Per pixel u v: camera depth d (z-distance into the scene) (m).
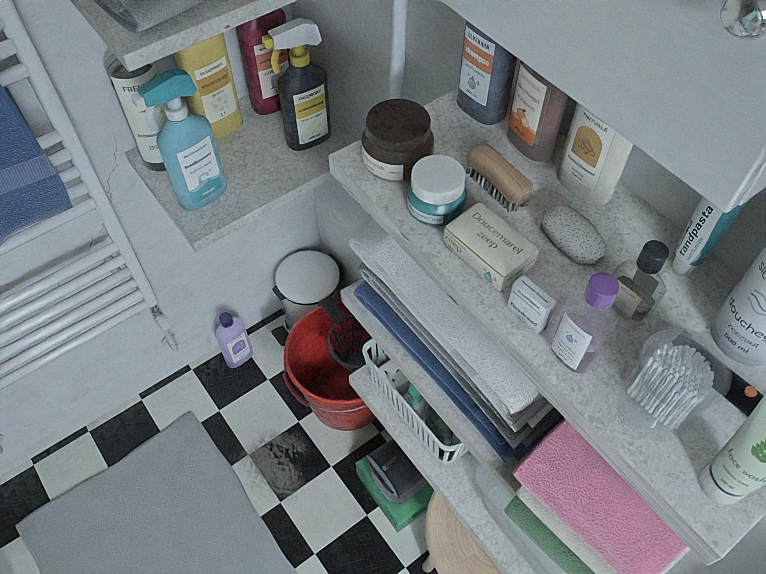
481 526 1.186
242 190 1.262
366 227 0.946
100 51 1.148
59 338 1.439
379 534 1.684
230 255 1.735
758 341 0.650
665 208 0.793
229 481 1.750
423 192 0.753
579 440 0.754
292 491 1.744
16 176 1.090
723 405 0.663
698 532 0.596
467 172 0.833
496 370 0.824
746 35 0.403
